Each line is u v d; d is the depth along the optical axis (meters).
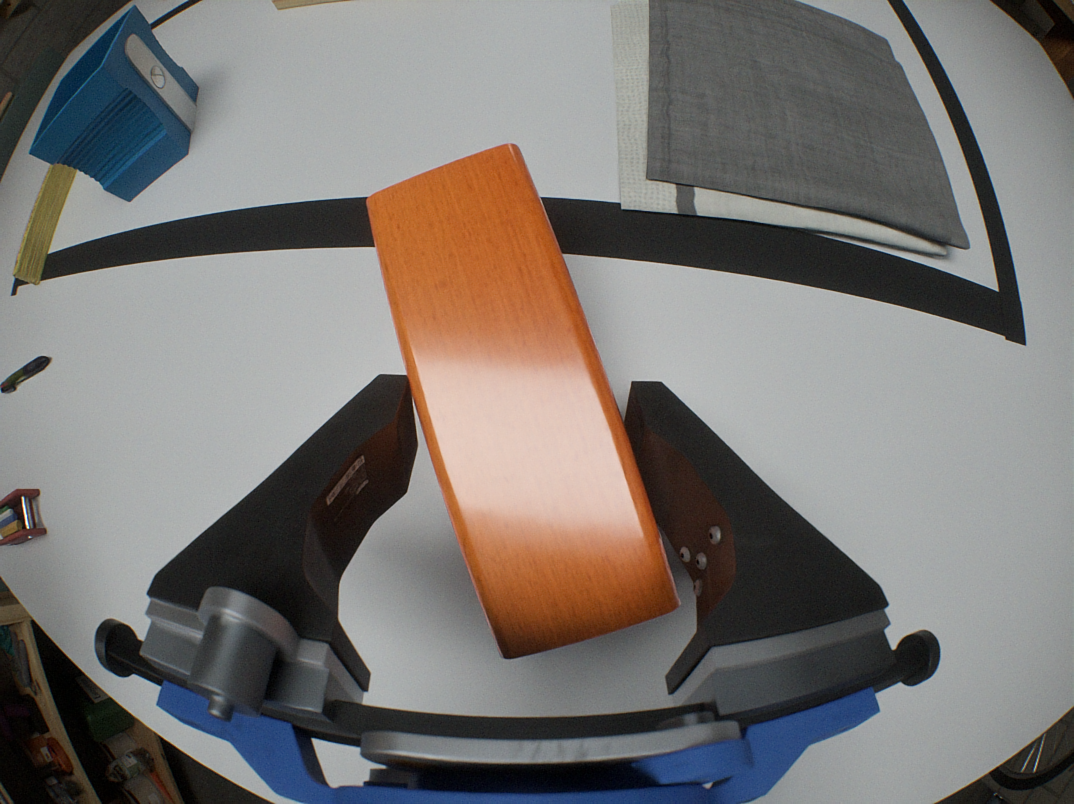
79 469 0.196
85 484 0.194
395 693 0.168
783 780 0.147
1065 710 0.105
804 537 0.084
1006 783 0.311
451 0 0.210
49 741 0.360
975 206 0.170
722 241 0.179
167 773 0.735
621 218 0.183
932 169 0.161
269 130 0.207
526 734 0.060
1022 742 0.115
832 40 0.180
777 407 0.170
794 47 0.180
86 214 0.224
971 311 0.165
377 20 0.213
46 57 0.297
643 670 0.162
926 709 0.142
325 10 0.220
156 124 0.178
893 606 0.154
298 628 0.064
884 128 0.170
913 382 0.165
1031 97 0.173
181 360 0.195
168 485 0.188
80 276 0.215
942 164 0.159
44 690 0.410
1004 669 0.135
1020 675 0.131
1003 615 0.142
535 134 0.191
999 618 0.142
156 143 0.188
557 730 0.061
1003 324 0.162
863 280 0.172
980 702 0.135
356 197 0.195
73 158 0.151
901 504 0.159
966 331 0.164
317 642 0.063
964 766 0.126
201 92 0.222
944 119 0.178
